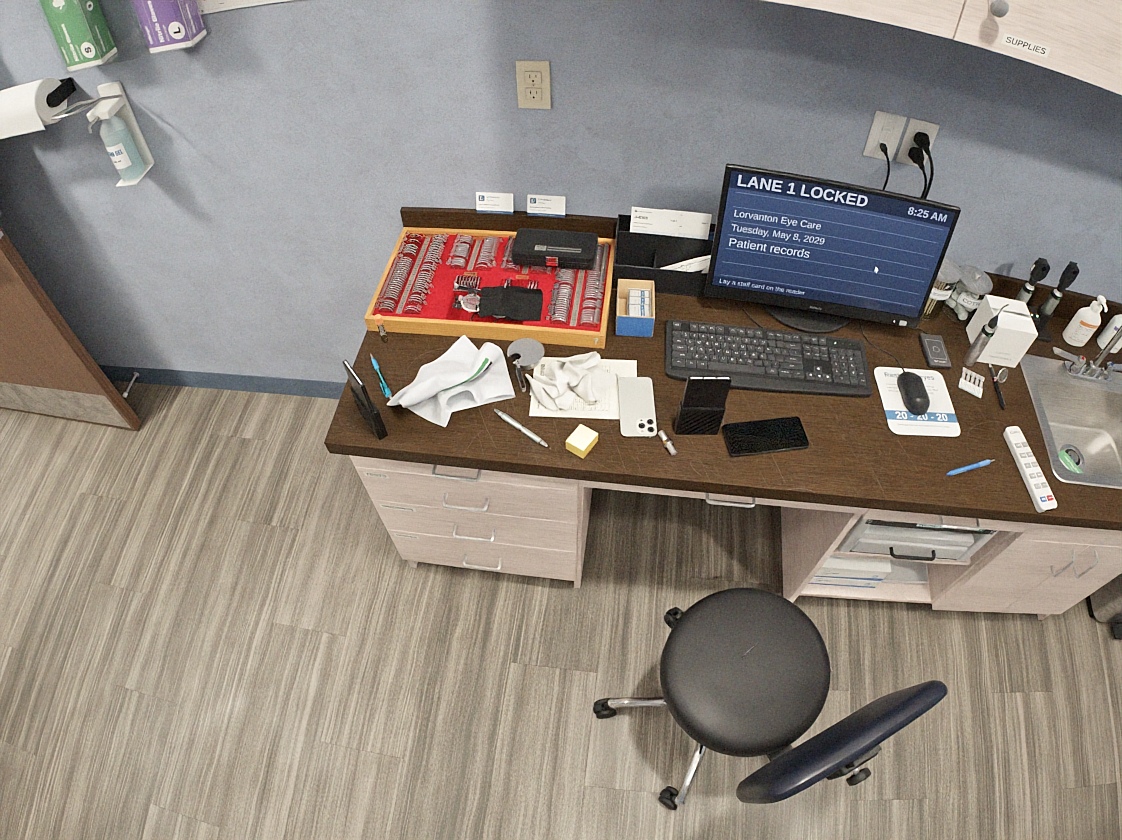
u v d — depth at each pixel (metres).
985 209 1.336
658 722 1.735
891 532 1.511
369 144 1.437
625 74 1.234
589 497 1.934
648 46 1.174
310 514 2.081
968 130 1.183
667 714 1.746
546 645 1.857
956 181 1.295
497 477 1.424
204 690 1.758
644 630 1.879
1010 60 1.025
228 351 2.167
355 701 1.761
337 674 1.802
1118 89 0.740
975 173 1.265
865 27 1.054
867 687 1.764
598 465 1.283
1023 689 1.724
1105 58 0.708
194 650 1.823
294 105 1.351
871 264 1.318
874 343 1.456
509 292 1.483
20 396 2.196
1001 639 1.817
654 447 1.304
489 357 1.359
